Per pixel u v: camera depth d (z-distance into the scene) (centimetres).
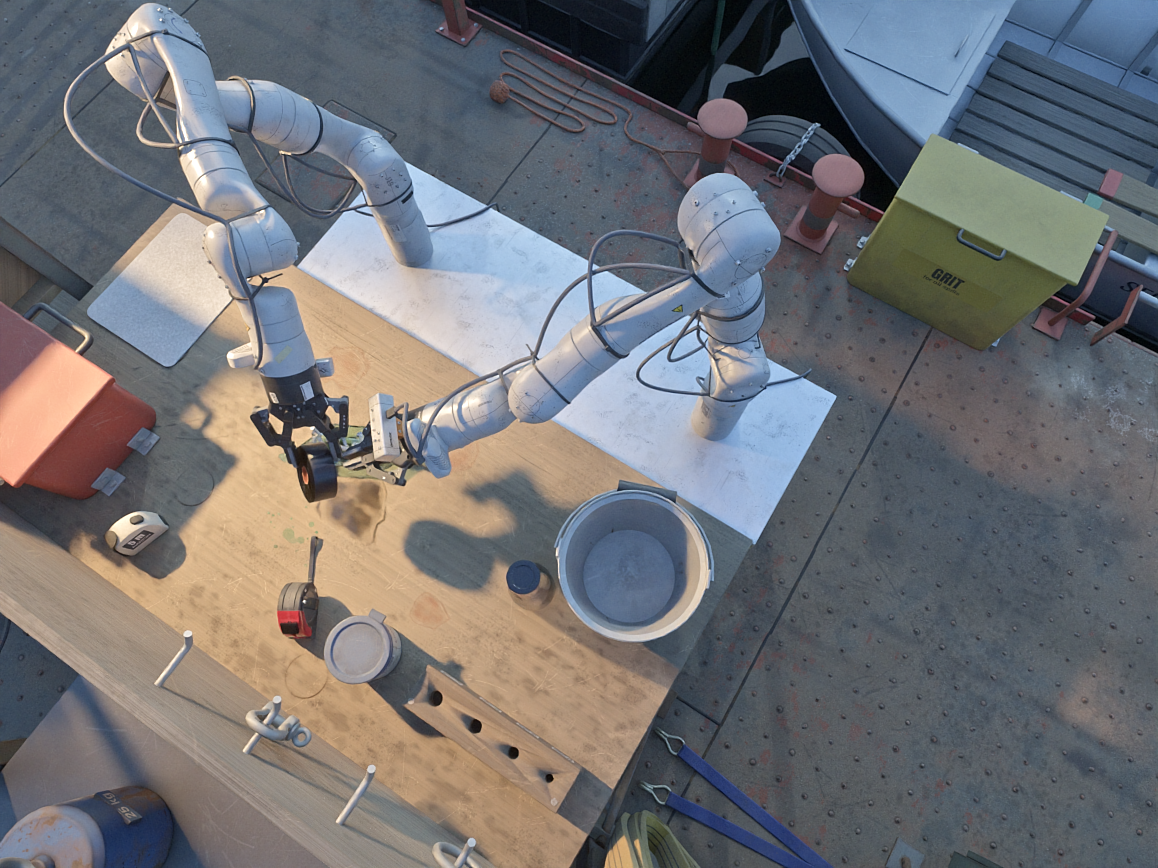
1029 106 319.3
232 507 121.6
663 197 242.9
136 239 238.3
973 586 201.6
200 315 132.8
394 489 122.5
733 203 75.4
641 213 240.9
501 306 154.6
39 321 170.7
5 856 93.3
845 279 232.7
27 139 251.3
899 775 186.4
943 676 194.1
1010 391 220.2
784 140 252.4
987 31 300.8
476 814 106.8
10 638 197.9
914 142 260.4
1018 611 199.5
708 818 183.1
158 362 130.2
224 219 83.9
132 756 113.1
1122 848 180.9
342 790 95.5
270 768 87.9
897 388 220.7
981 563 203.6
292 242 88.5
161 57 89.8
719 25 317.8
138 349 131.0
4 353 112.5
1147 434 215.7
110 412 115.5
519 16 323.6
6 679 194.5
